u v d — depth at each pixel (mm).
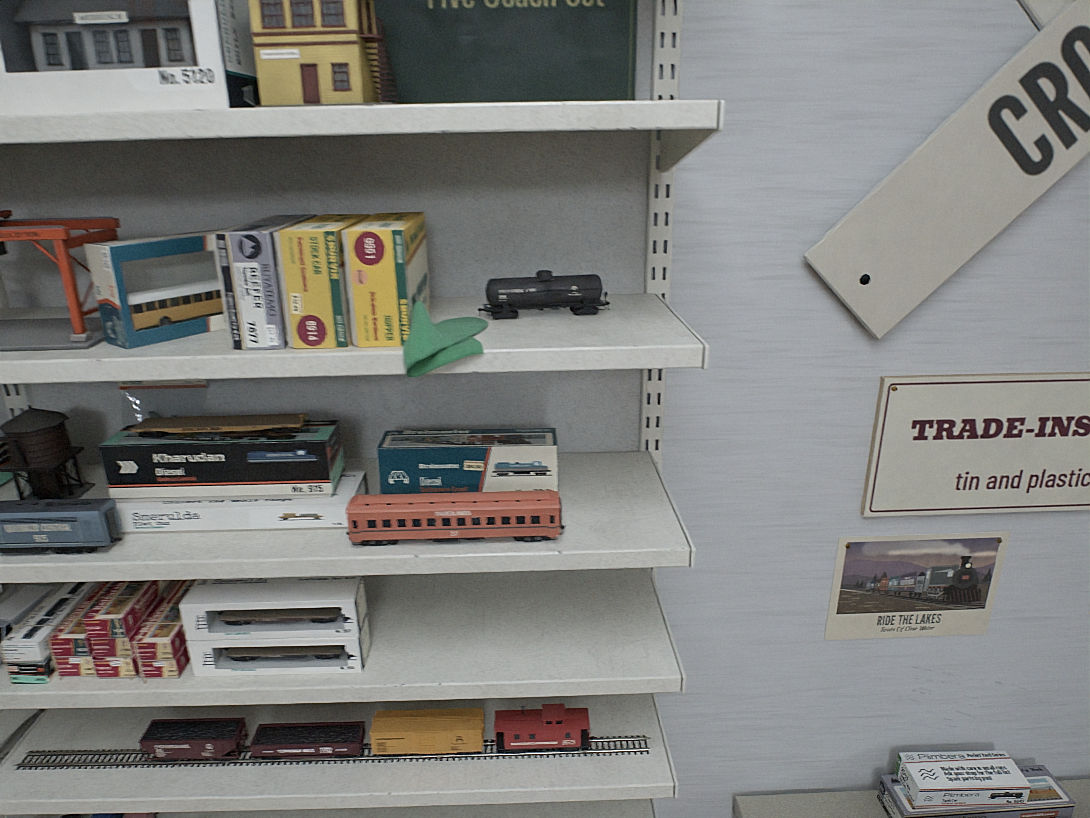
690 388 954
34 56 641
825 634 1090
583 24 757
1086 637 1109
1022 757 1188
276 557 725
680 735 1150
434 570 731
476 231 878
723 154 857
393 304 656
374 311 658
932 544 1042
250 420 779
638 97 832
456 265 891
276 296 651
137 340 681
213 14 582
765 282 910
